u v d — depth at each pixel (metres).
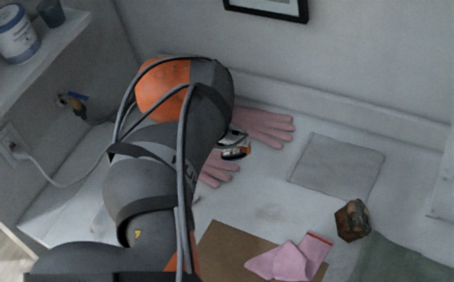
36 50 1.006
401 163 1.129
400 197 1.073
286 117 1.274
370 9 0.937
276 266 1.025
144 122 1.381
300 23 1.039
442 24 0.871
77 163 1.334
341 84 1.151
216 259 1.070
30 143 1.218
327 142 1.205
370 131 1.200
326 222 1.074
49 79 1.216
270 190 1.157
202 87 0.779
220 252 1.079
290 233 1.075
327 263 1.011
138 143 0.695
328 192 1.116
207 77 0.795
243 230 1.104
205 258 1.077
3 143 1.128
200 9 1.192
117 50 1.420
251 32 1.168
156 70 0.800
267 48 1.184
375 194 1.092
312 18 1.036
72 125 1.341
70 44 1.245
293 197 1.132
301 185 1.148
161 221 0.624
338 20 1.003
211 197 1.177
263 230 1.094
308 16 1.032
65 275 0.539
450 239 0.982
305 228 1.075
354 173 1.139
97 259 0.560
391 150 1.158
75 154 1.357
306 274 1.003
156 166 0.667
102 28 1.335
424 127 1.088
